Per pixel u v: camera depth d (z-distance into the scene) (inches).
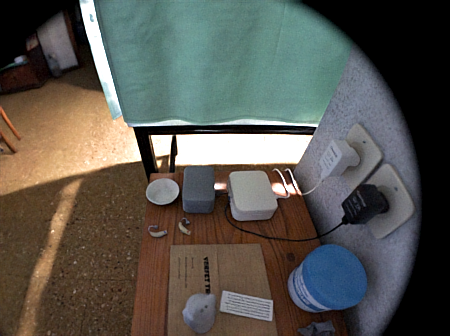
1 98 102.98
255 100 16.35
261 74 14.55
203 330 10.74
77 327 38.44
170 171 50.92
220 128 19.76
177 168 63.37
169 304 12.55
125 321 39.32
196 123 17.33
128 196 57.41
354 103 11.55
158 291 13.16
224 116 17.02
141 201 56.32
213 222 16.05
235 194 15.64
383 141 9.65
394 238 9.14
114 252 47.88
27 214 54.52
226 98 15.66
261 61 13.76
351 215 10.20
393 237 9.21
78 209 55.18
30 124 81.77
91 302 41.37
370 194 9.08
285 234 15.32
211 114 16.60
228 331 11.59
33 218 53.71
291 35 12.07
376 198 8.94
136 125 18.68
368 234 11.08
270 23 11.60
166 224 16.03
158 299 12.88
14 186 60.90
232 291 12.92
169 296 12.83
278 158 65.20
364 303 10.99
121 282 43.85
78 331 38.01
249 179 16.48
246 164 63.81
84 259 46.92
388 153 9.39
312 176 17.15
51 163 66.36
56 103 91.14
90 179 61.50
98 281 43.97
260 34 12.23
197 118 16.91
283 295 12.80
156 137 72.46
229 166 63.43
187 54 13.18
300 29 11.63
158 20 11.54
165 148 68.91
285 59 13.46
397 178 8.64
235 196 15.54
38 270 45.24
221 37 11.96
